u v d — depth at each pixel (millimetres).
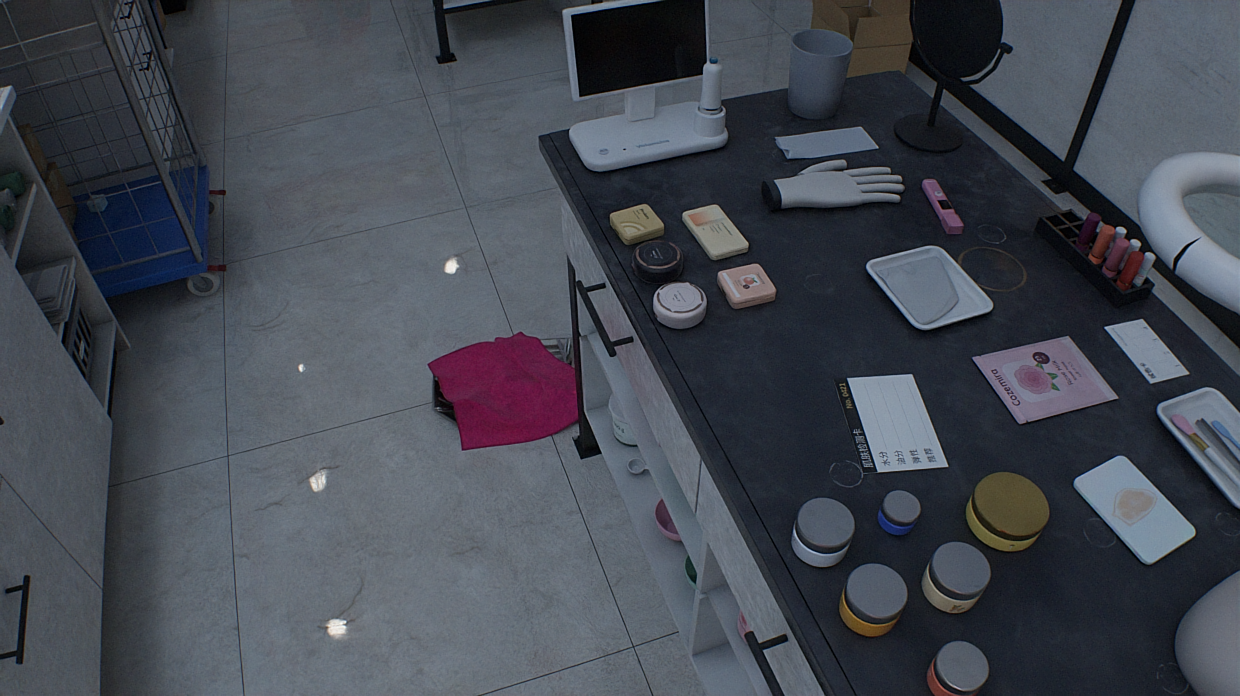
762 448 998
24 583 1298
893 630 833
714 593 1338
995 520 876
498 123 3125
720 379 1075
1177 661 787
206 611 1768
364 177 2903
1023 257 1233
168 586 1809
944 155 1425
